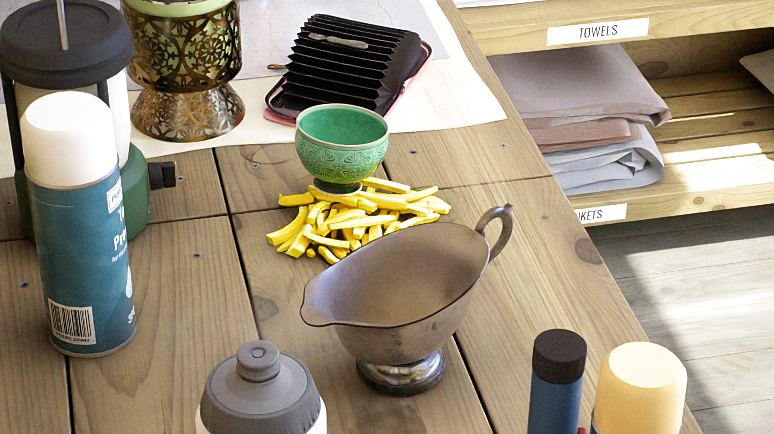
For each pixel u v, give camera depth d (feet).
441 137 4.607
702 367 8.261
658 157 8.724
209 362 3.738
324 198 4.206
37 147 3.421
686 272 8.965
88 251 3.570
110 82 3.911
